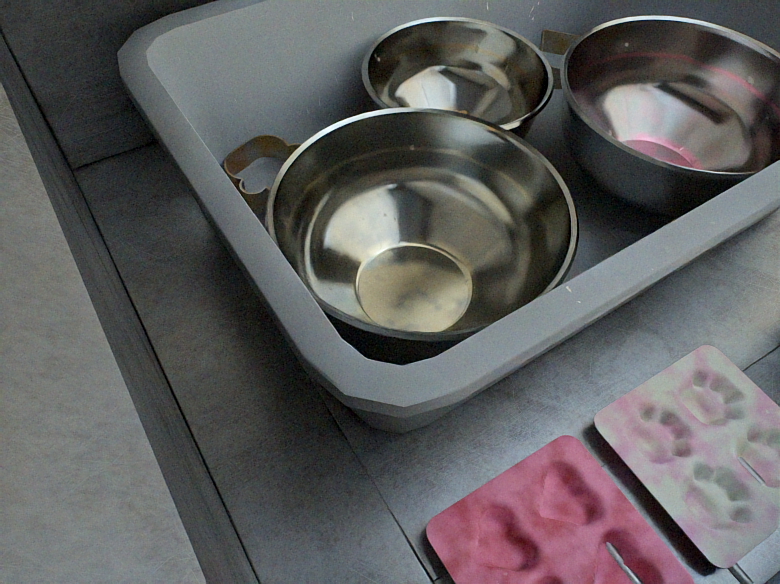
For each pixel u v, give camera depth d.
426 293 0.468
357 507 0.377
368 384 0.283
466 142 0.465
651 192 0.460
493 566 0.355
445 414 0.417
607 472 0.396
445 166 0.484
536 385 0.431
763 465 0.398
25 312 0.154
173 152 0.370
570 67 0.518
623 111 0.577
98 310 0.180
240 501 0.377
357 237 0.484
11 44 0.443
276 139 0.535
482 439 0.407
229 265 0.483
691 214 0.352
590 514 0.377
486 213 0.482
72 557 0.118
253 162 0.548
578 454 0.387
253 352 0.438
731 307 0.475
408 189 0.495
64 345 0.154
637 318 0.467
